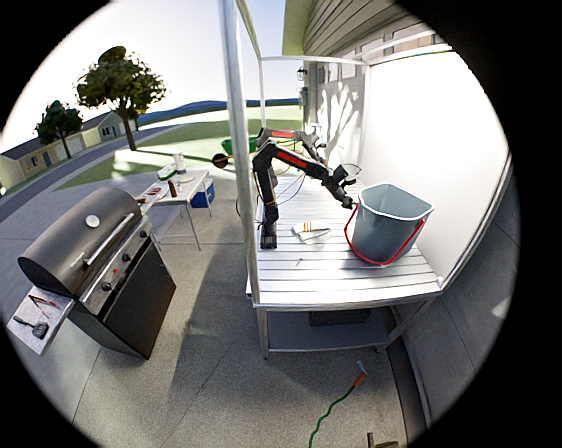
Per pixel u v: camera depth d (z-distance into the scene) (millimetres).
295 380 996
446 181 593
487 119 312
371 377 917
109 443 573
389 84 867
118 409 788
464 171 482
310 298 682
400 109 833
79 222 737
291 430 744
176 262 1949
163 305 1318
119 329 836
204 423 795
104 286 722
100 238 790
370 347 1086
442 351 654
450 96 453
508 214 370
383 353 1028
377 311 1084
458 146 489
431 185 696
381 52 2156
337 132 2366
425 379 711
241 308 1473
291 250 904
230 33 238
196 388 978
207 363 1121
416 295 617
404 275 710
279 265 832
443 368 604
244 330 1317
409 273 704
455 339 590
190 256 2014
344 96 1930
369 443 465
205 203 2802
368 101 1183
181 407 869
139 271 1079
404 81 721
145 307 1099
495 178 337
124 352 1033
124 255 887
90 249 723
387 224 653
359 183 1485
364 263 790
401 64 690
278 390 955
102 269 759
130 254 954
